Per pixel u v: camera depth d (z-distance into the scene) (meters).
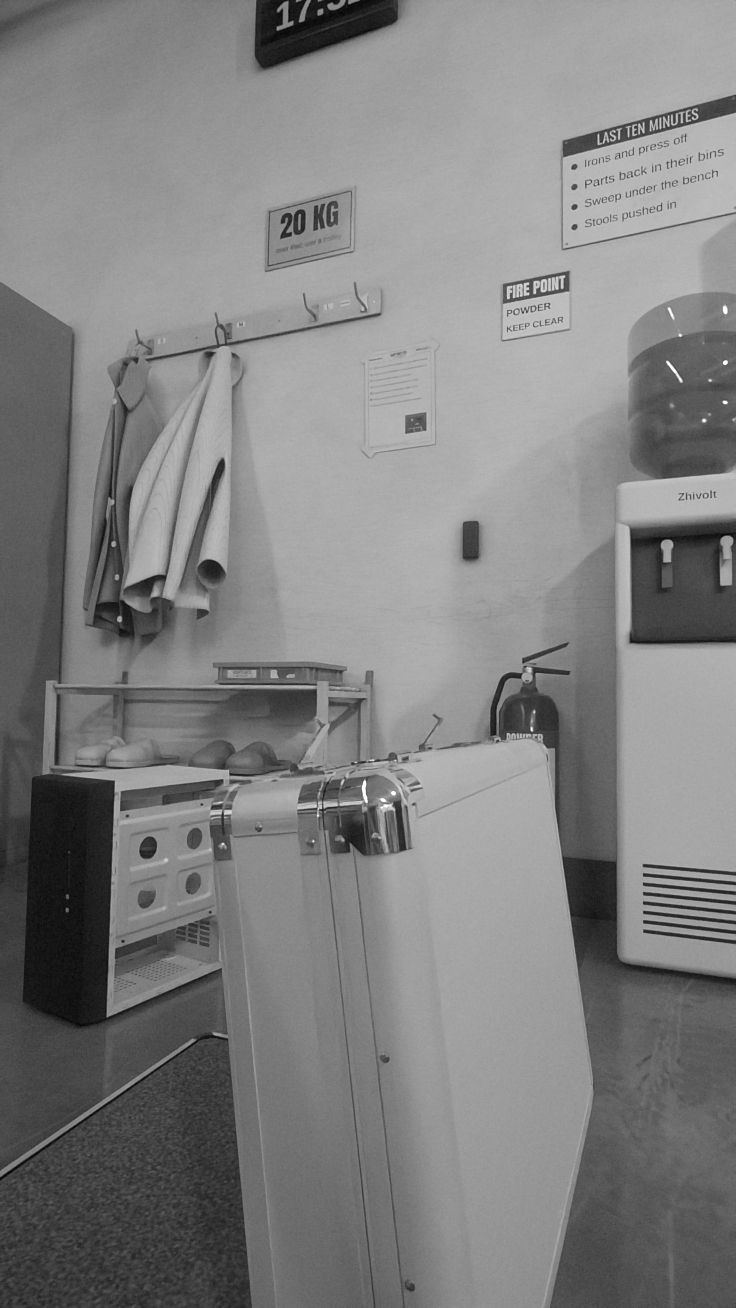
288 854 0.352
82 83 2.574
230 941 0.360
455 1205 0.324
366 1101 0.328
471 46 2.036
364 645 2.050
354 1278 0.326
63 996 1.156
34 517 2.343
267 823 0.356
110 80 2.526
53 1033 1.124
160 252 2.401
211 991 1.294
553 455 1.885
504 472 1.930
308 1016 0.343
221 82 2.349
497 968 0.444
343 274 2.143
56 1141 0.646
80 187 2.549
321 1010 0.339
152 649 2.319
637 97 1.859
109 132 2.514
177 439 2.070
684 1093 0.975
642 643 1.448
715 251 1.769
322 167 2.191
